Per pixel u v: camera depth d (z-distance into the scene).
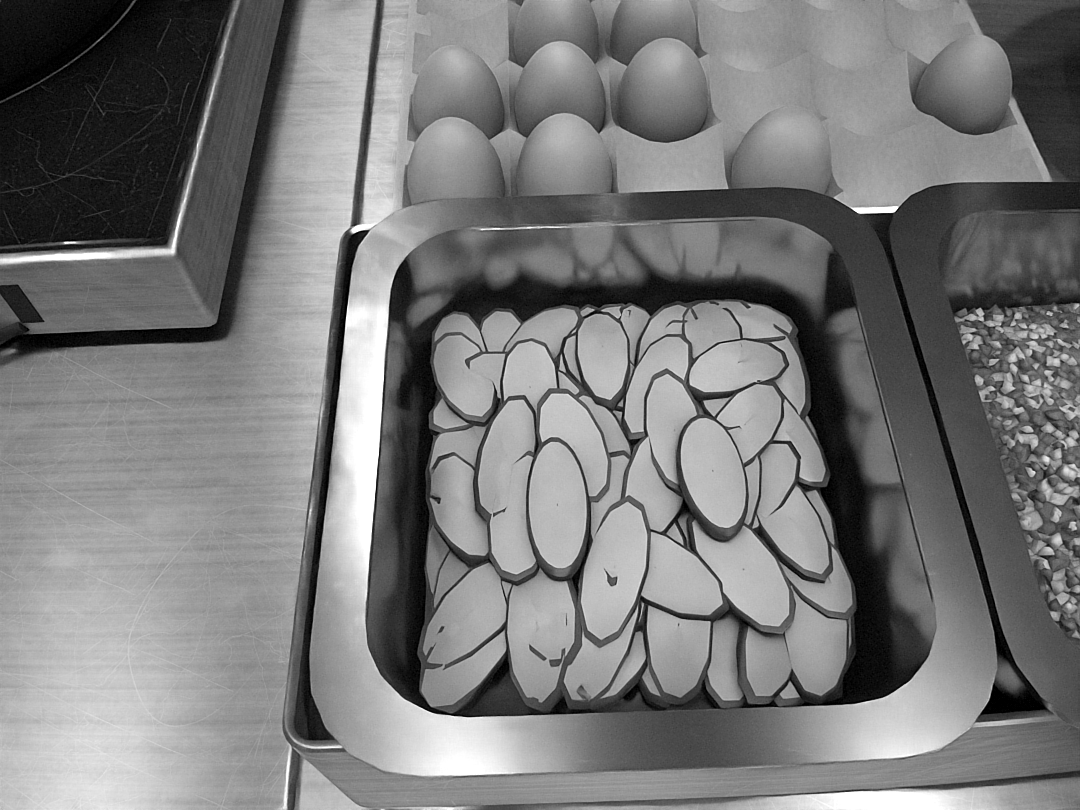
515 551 0.270
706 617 0.263
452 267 0.325
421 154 0.385
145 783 0.303
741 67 0.483
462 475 0.293
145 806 0.299
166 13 0.425
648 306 0.345
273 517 0.354
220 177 0.398
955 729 0.222
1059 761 0.276
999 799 0.294
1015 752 0.257
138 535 0.351
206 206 0.380
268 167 0.457
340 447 0.268
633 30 0.439
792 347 0.321
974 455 0.263
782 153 0.382
